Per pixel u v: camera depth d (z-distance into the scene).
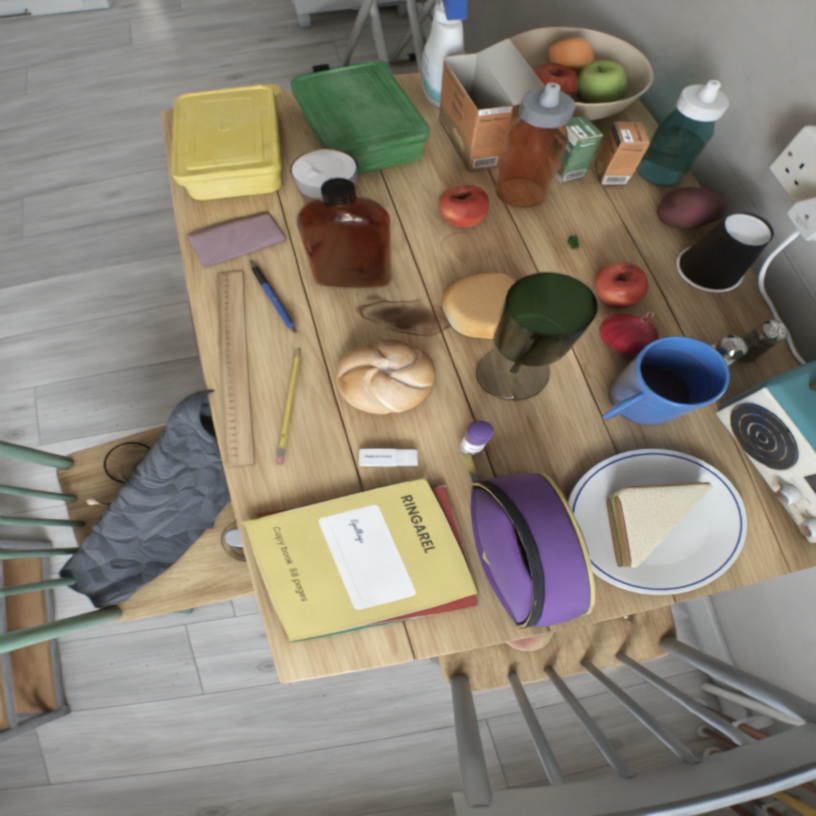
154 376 1.556
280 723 1.284
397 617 0.660
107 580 0.917
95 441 1.498
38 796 1.211
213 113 0.824
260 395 0.755
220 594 0.955
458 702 0.803
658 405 0.658
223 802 1.220
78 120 1.861
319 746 1.267
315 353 0.773
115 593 0.920
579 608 0.607
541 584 0.583
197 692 1.304
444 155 0.882
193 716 1.285
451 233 0.834
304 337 0.781
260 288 0.804
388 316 0.791
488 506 0.640
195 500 0.954
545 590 0.586
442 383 0.761
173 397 1.538
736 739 0.603
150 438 1.040
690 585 0.663
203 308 0.794
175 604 0.949
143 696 1.297
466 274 0.813
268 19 2.030
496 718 1.291
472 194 0.792
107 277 1.655
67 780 1.226
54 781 1.224
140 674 1.314
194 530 0.981
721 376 0.663
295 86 0.841
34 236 1.703
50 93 1.909
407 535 0.685
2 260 1.676
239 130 0.812
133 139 1.827
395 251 0.824
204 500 0.964
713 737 1.217
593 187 0.865
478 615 0.670
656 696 1.305
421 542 0.683
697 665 0.818
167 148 0.887
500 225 0.840
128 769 1.240
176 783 1.232
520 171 0.873
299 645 0.658
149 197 1.747
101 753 1.250
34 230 1.711
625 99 0.819
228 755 1.257
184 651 1.334
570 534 0.592
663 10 0.813
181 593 0.955
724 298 0.805
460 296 0.755
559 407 0.752
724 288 0.804
